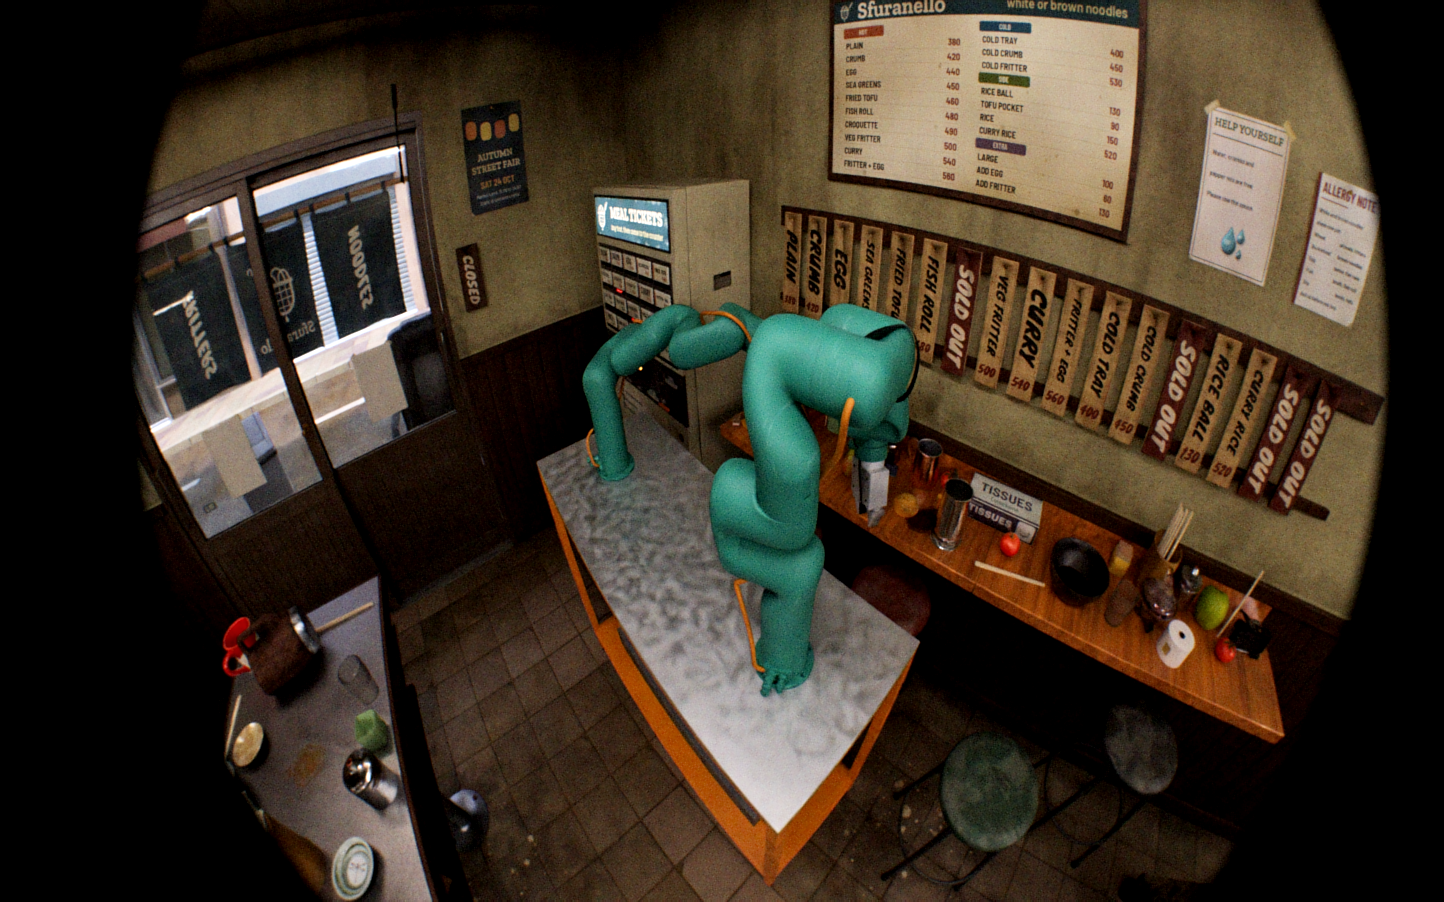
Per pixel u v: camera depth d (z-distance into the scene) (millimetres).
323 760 338
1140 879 502
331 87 879
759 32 1259
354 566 1284
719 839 968
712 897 800
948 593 1298
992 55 782
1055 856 719
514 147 1586
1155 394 695
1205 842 478
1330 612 308
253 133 671
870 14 965
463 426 1738
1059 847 739
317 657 494
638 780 1122
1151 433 690
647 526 1017
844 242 1245
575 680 1432
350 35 872
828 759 548
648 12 1632
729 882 845
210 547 663
